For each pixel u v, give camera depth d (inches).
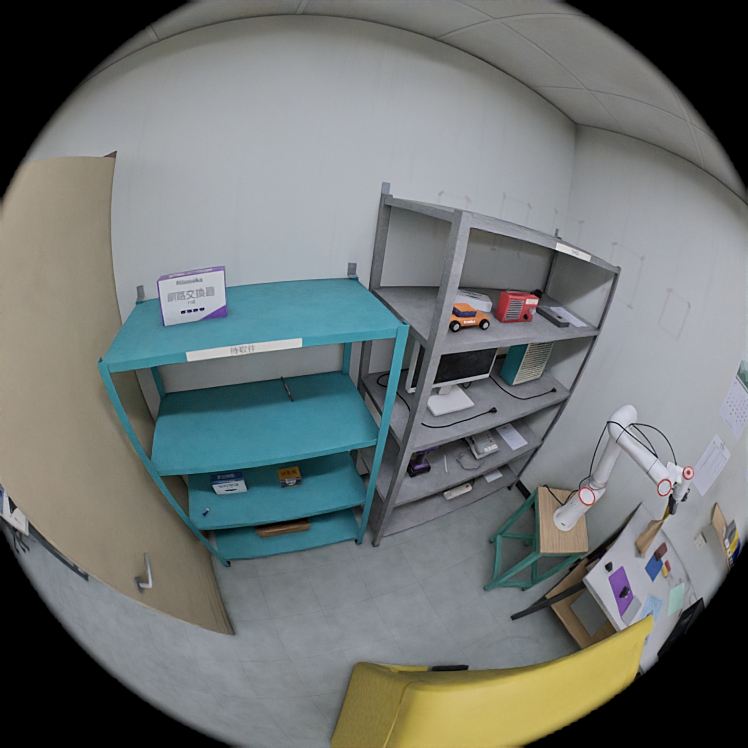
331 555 60.84
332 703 24.33
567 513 42.53
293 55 20.68
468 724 4.36
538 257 59.44
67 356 16.15
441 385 50.64
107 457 22.20
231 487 46.99
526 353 59.89
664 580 19.07
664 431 37.32
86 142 12.10
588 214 49.13
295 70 22.86
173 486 45.69
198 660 24.88
